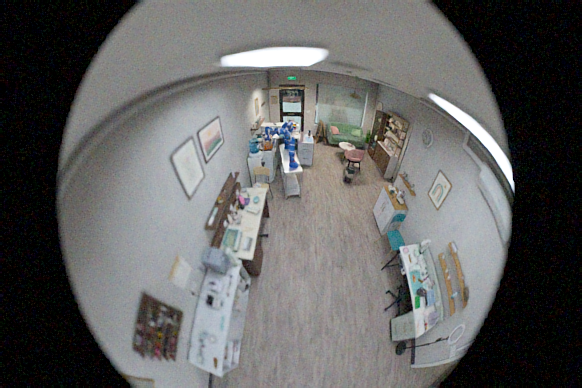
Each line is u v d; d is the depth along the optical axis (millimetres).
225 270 1559
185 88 1023
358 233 2876
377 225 2970
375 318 1656
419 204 1877
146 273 691
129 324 320
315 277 2327
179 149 1122
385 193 2619
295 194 3573
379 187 3869
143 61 145
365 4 79
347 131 5533
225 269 1534
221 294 1436
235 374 1137
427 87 484
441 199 1303
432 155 1476
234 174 2387
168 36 119
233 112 2290
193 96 1186
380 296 1907
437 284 1055
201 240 1587
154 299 691
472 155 567
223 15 141
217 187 2002
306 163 4502
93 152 232
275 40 431
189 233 1357
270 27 270
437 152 1342
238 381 1048
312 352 1450
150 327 514
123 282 430
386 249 2531
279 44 492
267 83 4661
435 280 1115
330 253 2623
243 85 2531
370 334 1482
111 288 295
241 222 2229
